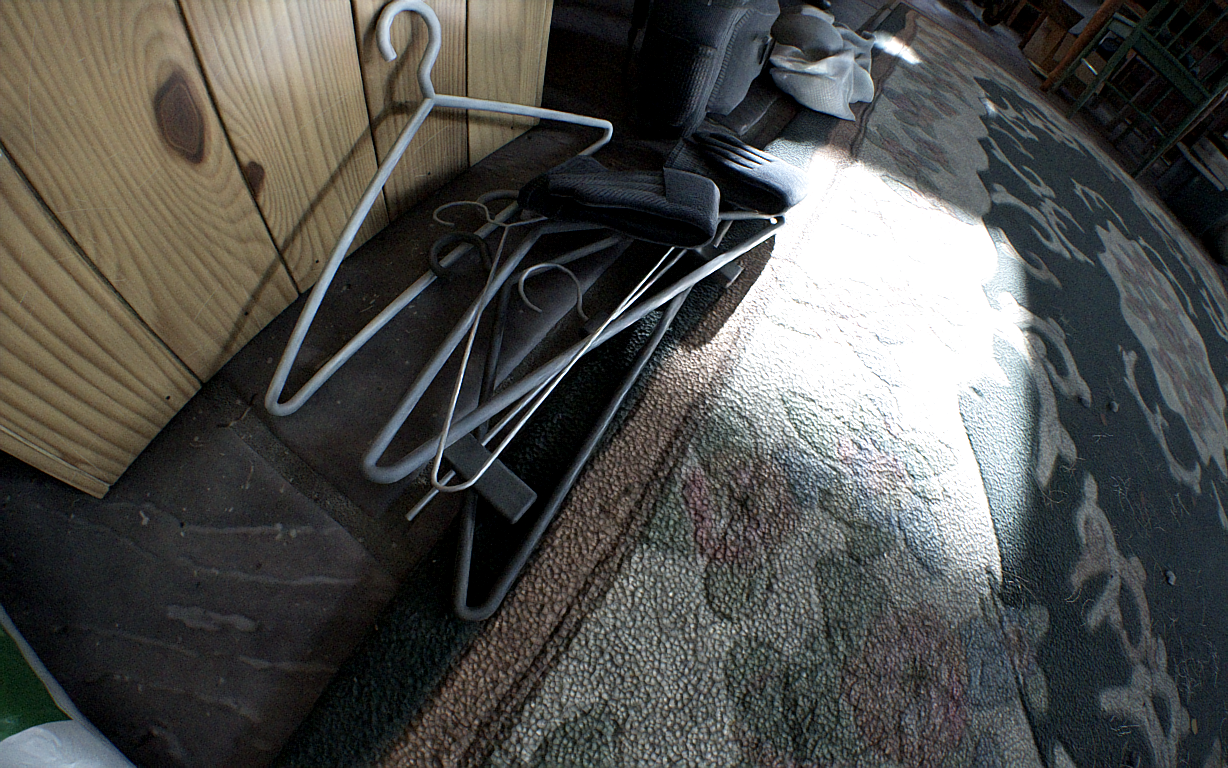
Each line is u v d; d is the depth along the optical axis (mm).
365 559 253
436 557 252
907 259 474
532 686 232
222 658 206
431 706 216
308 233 286
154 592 209
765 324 379
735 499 305
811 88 567
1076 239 677
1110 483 405
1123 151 1519
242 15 155
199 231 207
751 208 393
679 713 240
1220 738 285
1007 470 372
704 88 421
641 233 329
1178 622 344
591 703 234
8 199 103
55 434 169
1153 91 2211
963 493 349
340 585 242
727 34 388
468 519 257
